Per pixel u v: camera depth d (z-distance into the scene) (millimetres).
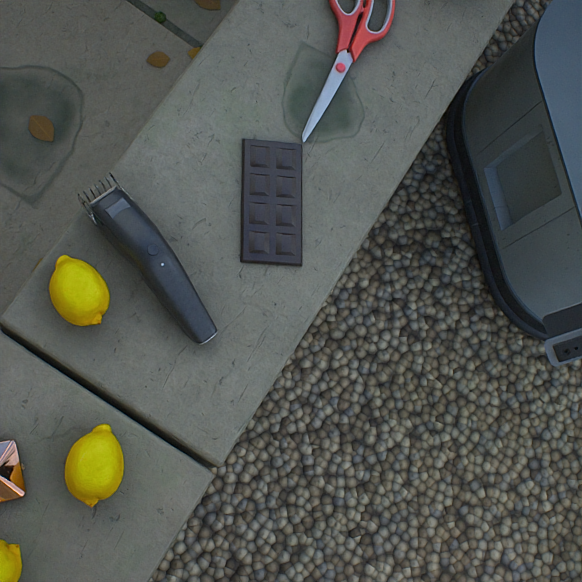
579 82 1311
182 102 999
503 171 1480
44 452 893
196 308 924
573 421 1529
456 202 1565
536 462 1500
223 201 986
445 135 1586
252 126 1011
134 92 1581
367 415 1452
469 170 1530
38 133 1527
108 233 911
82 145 1542
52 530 880
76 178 1528
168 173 979
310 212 1006
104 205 911
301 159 1011
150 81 1592
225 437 935
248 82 1021
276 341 967
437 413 1479
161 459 916
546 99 1293
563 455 1513
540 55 1306
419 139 1054
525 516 1476
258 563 1368
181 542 1350
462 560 1438
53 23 1574
